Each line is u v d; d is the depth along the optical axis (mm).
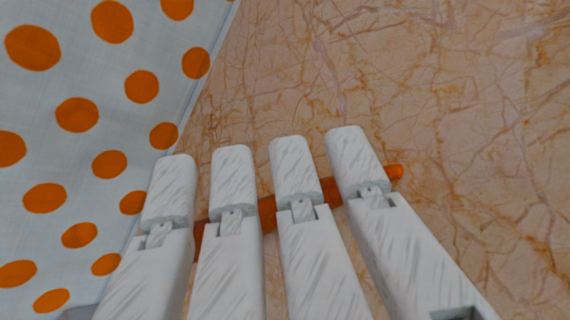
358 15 194
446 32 163
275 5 237
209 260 75
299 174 99
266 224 186
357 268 173
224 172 103
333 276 66
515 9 147
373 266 73
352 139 108
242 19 256
